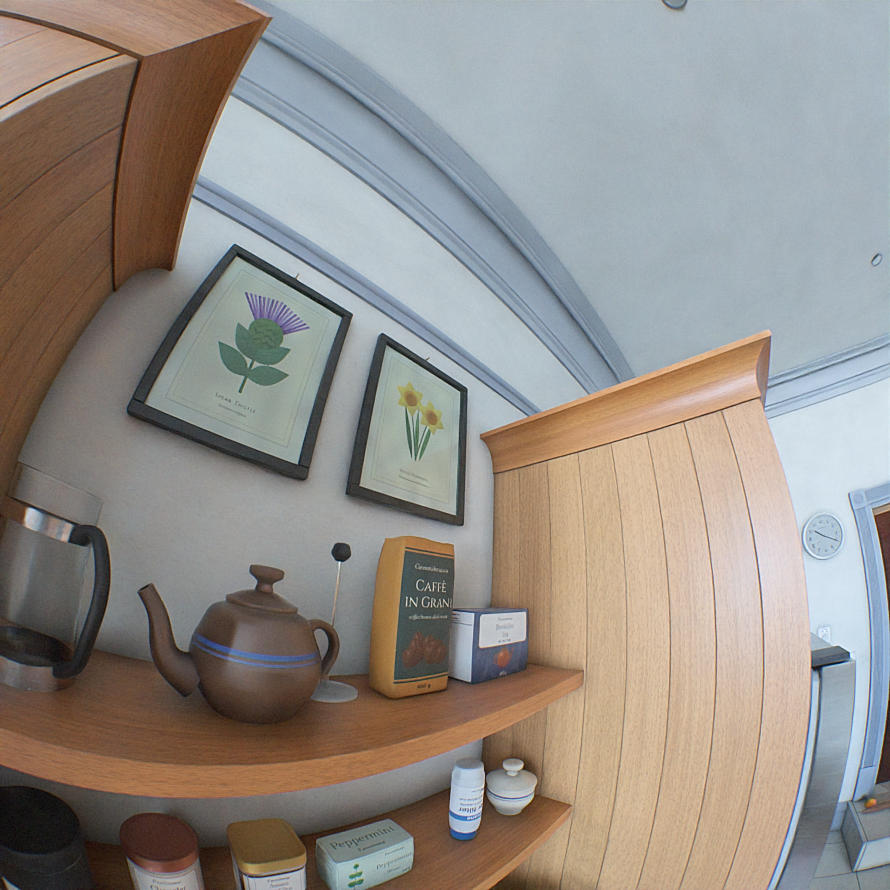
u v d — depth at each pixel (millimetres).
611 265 1192
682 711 345
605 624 509
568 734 451
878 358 1068
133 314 317
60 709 79
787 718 221
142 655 234
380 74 597
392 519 579
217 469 381
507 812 353
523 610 569
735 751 250
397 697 344
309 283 572
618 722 406
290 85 566
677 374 536
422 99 679
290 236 534
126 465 288
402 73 598
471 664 448
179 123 174
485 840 285
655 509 528
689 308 1309
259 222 492
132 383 310
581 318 1472
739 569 383
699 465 493
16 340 129
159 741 116
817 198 595
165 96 132
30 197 73
